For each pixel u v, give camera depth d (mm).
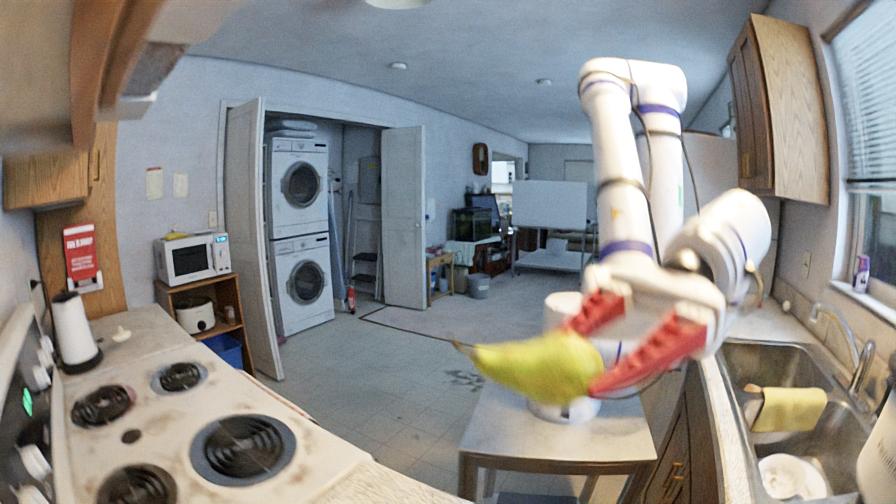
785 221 1139
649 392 1666
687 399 914
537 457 645
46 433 201
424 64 2763
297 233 3131
